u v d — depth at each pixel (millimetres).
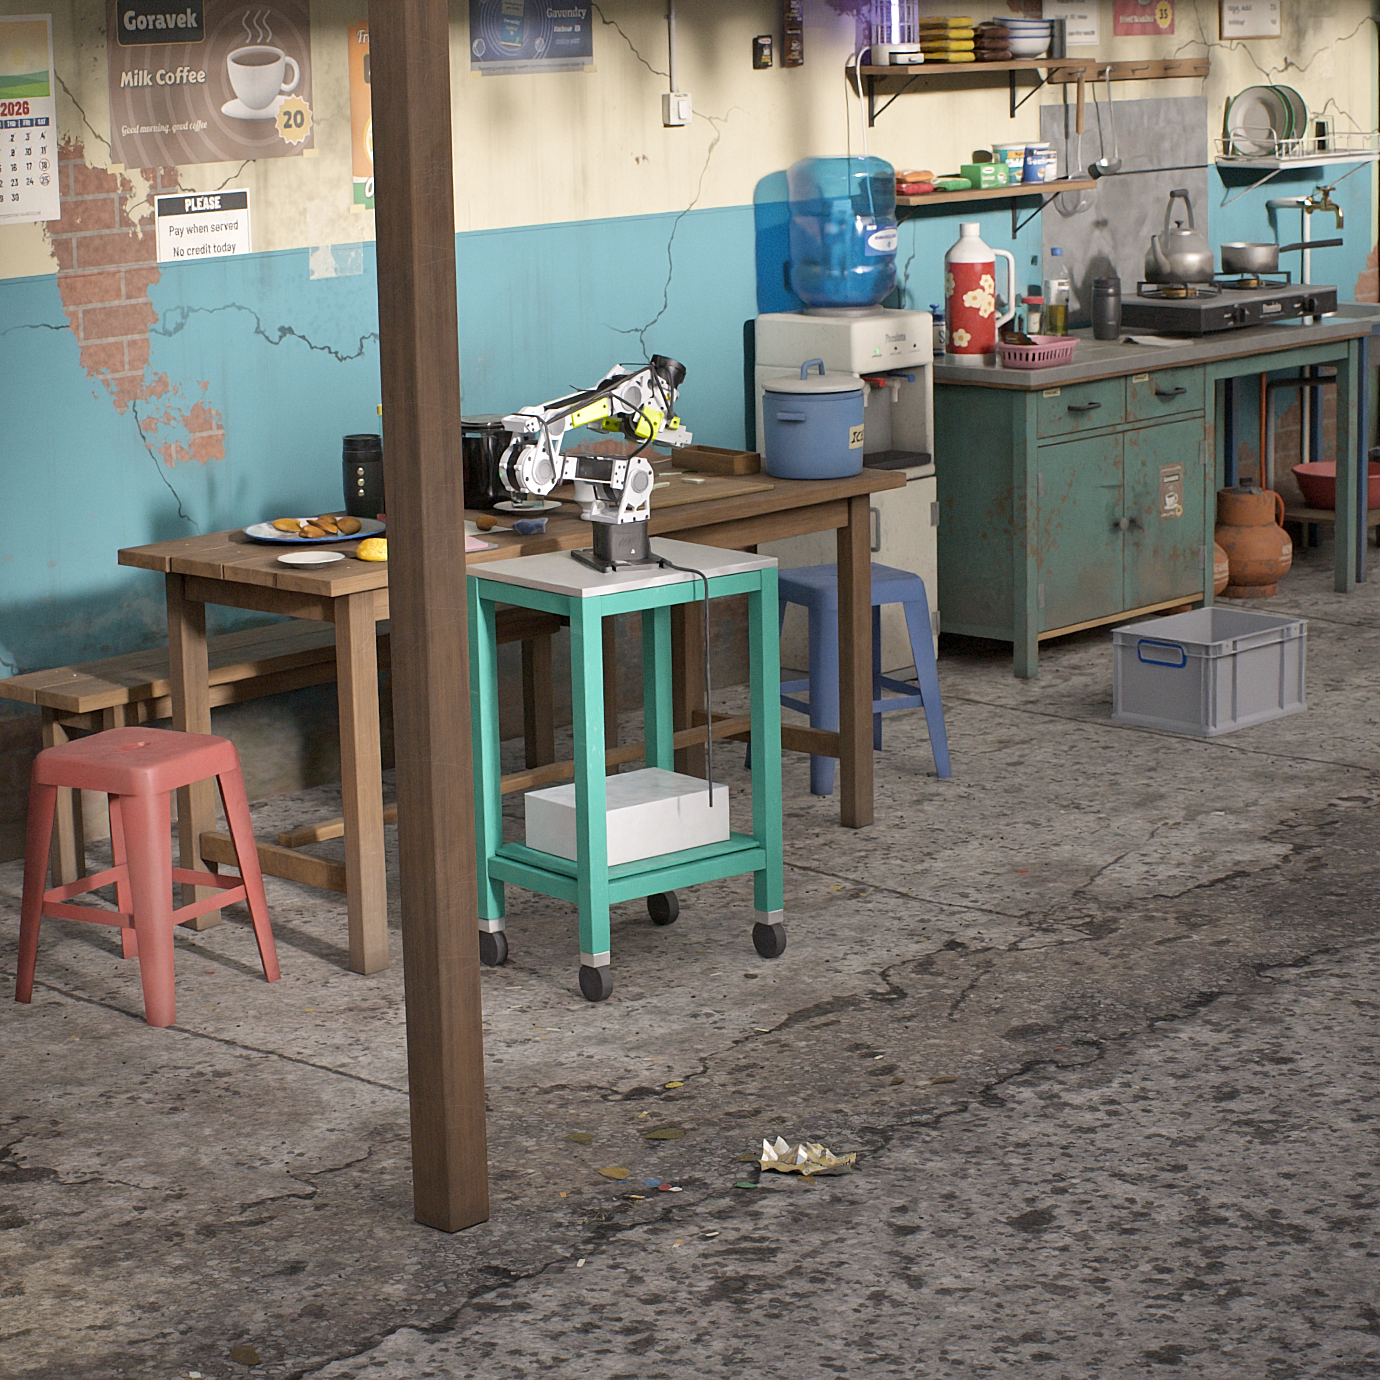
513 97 7959
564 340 8170
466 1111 4955
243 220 7411
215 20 7286
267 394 7518
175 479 7357
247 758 7599
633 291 8323
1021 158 9149
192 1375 4460
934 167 9115
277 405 7542
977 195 8924
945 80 9107
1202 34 9951
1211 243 10094
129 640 7317
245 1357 4518
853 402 7091
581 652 5952
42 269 7037
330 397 7653
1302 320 9704
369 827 6236
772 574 6191
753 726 6254
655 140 8323
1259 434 10396
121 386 7220
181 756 6034
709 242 8500
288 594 6264
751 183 8594
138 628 7331
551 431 5982
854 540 7144
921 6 8999
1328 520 10032
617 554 6143
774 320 8539
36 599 7123
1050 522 8742
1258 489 9786
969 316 8701
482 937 6323
